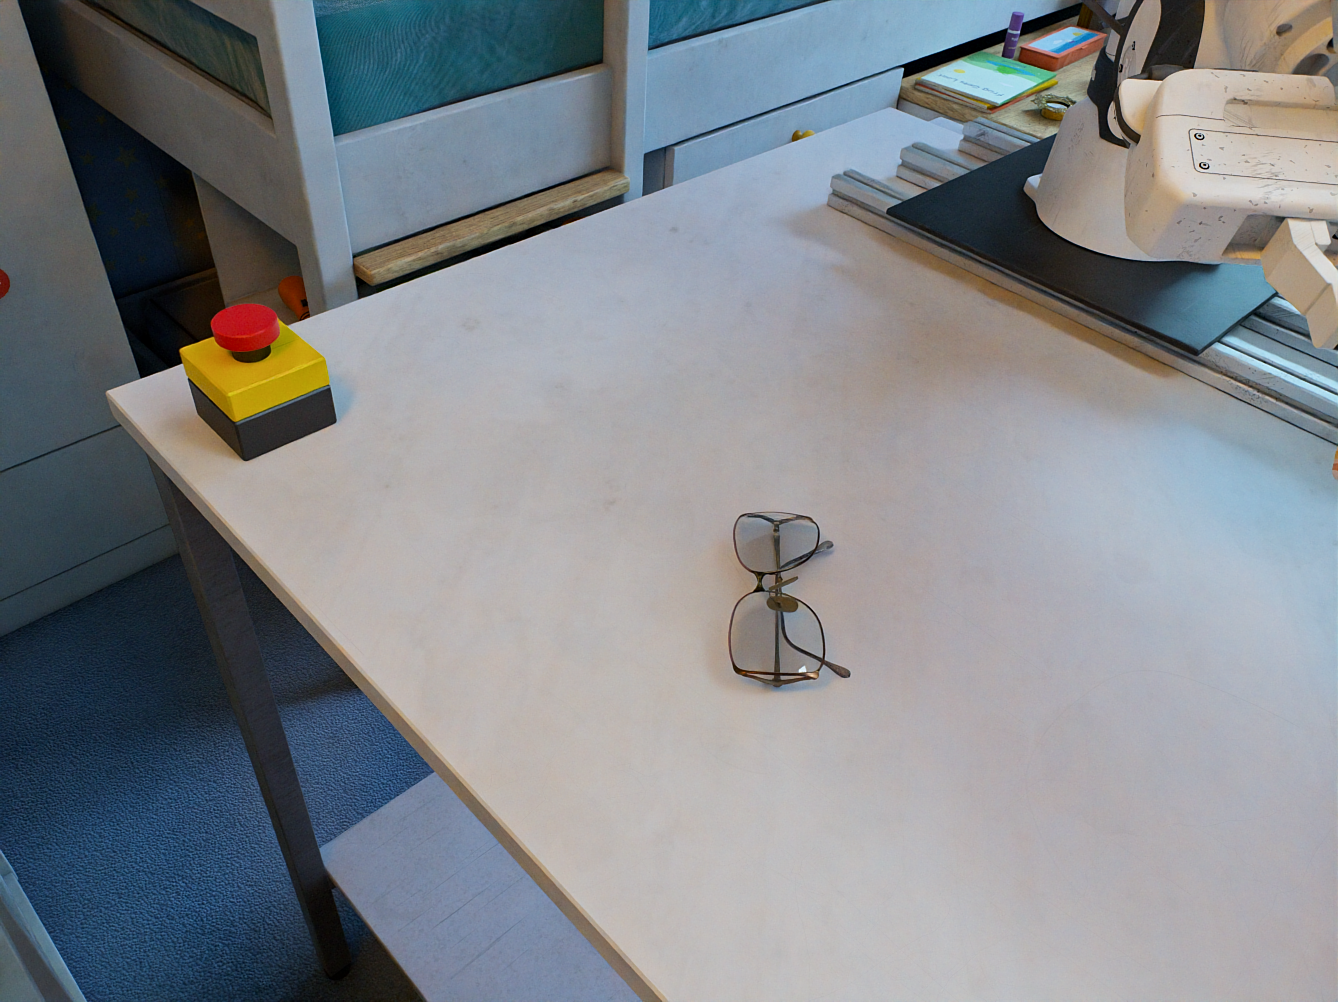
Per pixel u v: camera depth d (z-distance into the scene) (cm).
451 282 88.4
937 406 78.8
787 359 82.5
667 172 154.2
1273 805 54.1
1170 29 52.8
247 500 67.1
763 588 60.8
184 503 79.3
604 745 54.6
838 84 170.5
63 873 138.2
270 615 173.2
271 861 141.0
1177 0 52.5
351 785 150.3
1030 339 86.6
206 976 129.3
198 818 145.1
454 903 114.1
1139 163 42.2
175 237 209.7
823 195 104.7
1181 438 77.5
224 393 66.5
